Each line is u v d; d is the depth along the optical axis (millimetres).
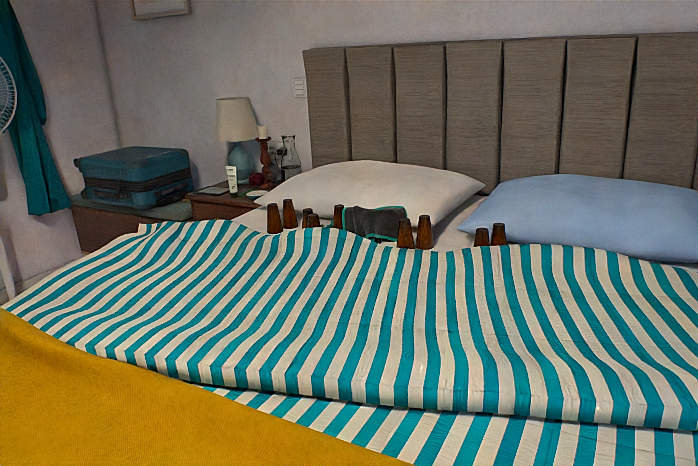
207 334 996
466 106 1988
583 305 1055
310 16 2287
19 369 950
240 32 2495
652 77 1662
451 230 1682
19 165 2644
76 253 3017
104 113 3063
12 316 992
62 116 2842
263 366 878
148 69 2872
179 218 2476
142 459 727
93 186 2632
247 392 897
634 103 1709
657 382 777
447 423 797
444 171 1917
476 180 1952
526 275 1198
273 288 1210
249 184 2525
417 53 2014
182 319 1087
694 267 1322
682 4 1627
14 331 943
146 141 3063
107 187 2580
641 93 1692
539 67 1819
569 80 1783
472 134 2008
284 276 1270
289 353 911
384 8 2113
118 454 738
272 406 858
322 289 1192
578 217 1413
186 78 2755
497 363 851
